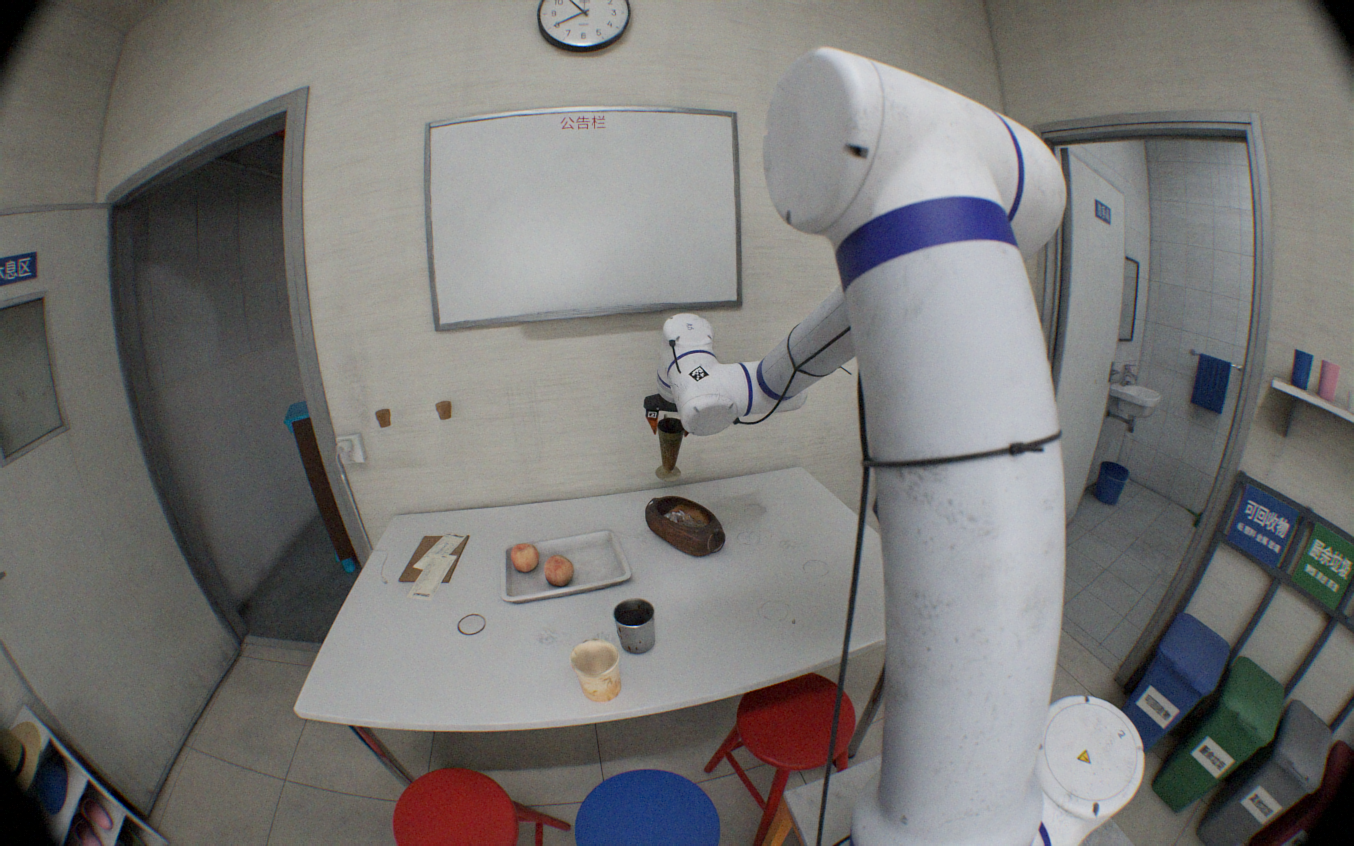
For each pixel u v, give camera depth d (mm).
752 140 1140
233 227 1507
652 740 1171
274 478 1963
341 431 1093
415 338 1084
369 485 1163
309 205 873
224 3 445
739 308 1292
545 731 1181
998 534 163
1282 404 388
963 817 146
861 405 257
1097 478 2389
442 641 730
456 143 941
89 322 498
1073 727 233
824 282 1332
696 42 1003
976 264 172
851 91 168
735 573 966
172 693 620
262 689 1007
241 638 1188
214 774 532
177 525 969
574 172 1050
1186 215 1471
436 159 940
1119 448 2416
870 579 899
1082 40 756
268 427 1958
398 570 933
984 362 170
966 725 159
